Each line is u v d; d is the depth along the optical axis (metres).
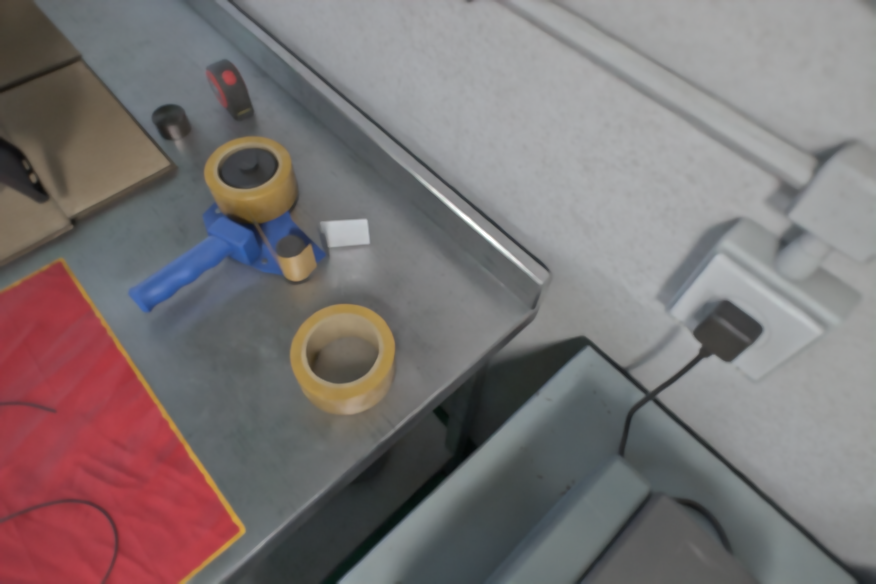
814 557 0.510
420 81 0.619
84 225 0.683
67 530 0.502
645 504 0.381
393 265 0.666
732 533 0.518
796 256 0.357
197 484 0.526
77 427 0.551
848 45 0.293
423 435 1.194
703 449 0.560
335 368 0.594
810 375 0.439
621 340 0.611
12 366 0.583
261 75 0.843
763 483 0.564
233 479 0.530
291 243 0.614
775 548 0.513
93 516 0.508
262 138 0.700
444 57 0.561
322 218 0.701
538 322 0.733
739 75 0.346
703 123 0.355
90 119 0.757
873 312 0.369
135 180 0.710
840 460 0.467
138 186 0.715
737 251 0.383
